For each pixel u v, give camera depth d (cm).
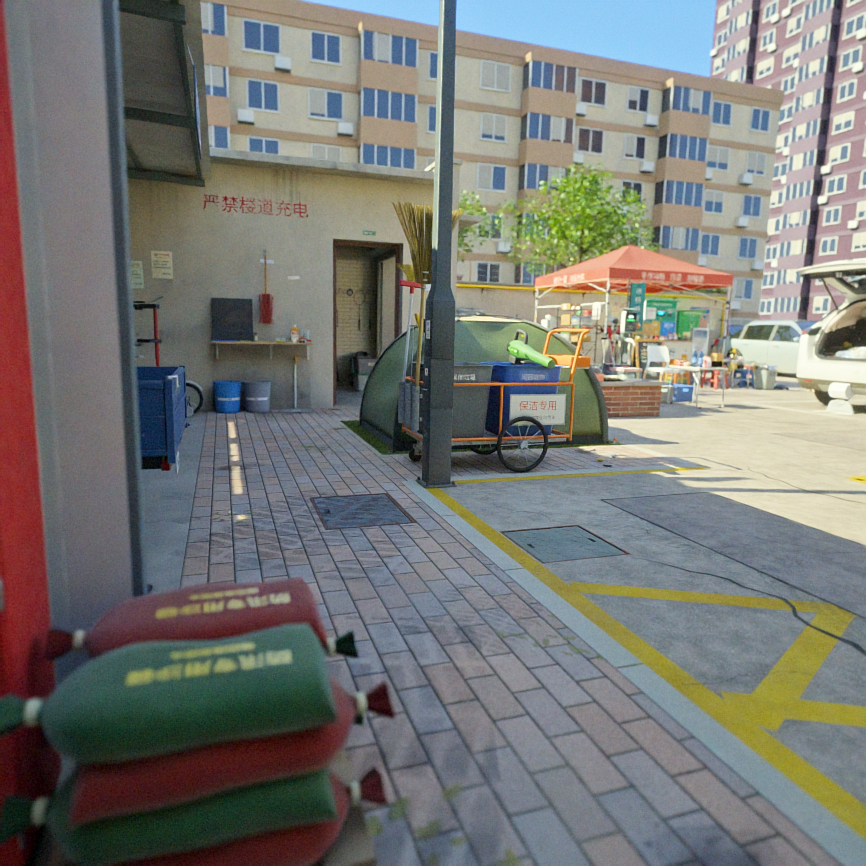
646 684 176.5
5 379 103.4
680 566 268.8
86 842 90.4
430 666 183.8
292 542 287.1
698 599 235.3
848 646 202.0
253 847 98.8
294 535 296.8
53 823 94.3
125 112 462.8
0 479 99.7
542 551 283.8
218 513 328.7
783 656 194.5
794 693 174.3
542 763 143.5
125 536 133.5
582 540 300.3
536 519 331.7
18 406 109.5
